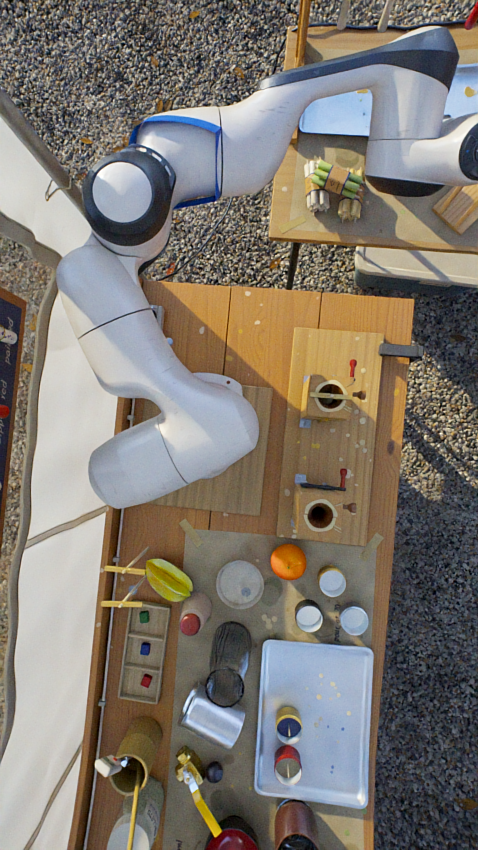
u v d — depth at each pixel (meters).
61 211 0.852
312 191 1.128
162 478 0.683
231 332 1.075
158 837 1.053
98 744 1.052
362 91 1.171
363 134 1.154
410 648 1.806
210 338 1.077
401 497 1.829
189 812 1.050
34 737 0.997
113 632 1.071
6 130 0.667
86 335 0.659
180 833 1.050
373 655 1.037
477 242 1.147
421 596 1.813
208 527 1.067
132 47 1.954
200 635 1.060
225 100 1.905
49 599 1.025
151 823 0.965
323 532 0.855
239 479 1.053
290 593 1.051
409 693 1.803
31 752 1.004
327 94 0.654
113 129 1.949
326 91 0.648
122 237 0.606
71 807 1.296
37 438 0.889
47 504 0.941
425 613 1.810
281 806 1.026
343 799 1.021
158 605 1.051
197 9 1.929
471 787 1.783
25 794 0.999
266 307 1.072
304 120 1.178
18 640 0.890
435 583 1.809
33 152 0.695
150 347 0.665
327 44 1.182
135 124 1.925
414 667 1.810
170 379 0.669
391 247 1.169
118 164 0.583
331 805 1.033
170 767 1.055
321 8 1.893
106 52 1.948
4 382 0.688
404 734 1.797
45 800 1.101
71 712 1.213
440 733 1.808
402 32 1.172
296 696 1.043
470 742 1.786
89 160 1.935
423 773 1.792
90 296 0.643
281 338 1.068
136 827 0.938
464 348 1.843
